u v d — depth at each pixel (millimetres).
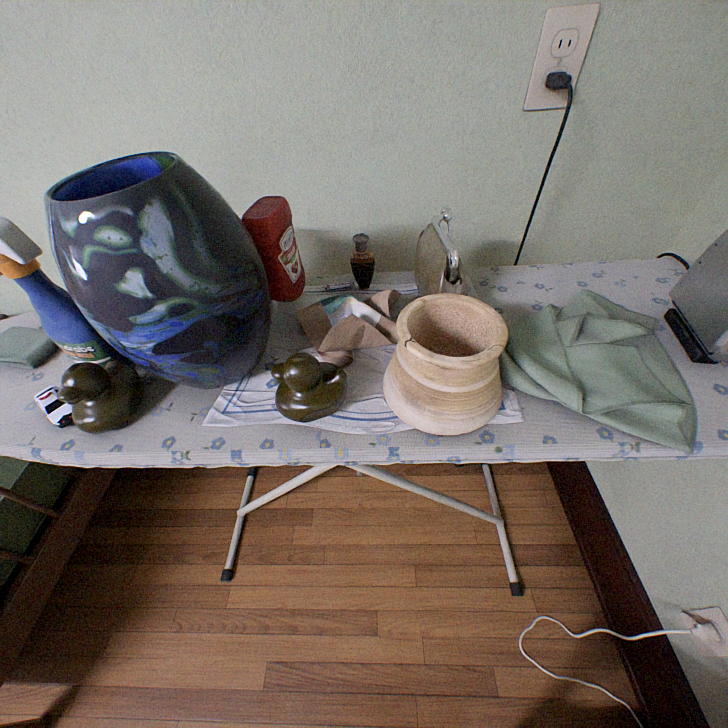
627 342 447
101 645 943
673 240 683
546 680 834
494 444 363
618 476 870
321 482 1219
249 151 575
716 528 616
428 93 512
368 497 1170
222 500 1199
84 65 494
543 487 1151
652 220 653
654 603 767
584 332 451
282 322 528
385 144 564
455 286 443
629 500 834
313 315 466
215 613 975
